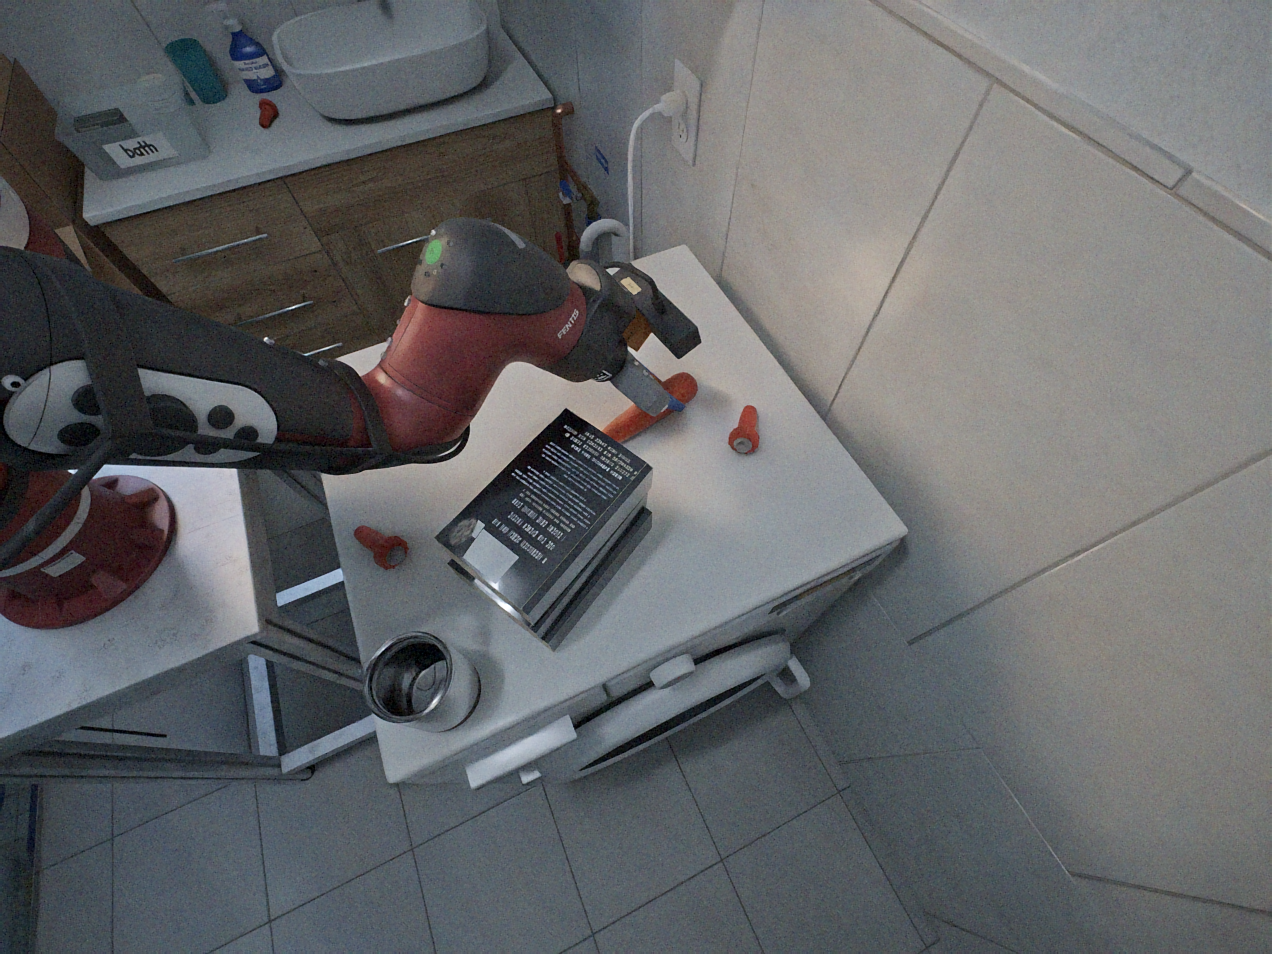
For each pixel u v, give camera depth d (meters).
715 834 1.194
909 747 0.909
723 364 0.734
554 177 1.448
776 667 0.808
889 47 0.464
